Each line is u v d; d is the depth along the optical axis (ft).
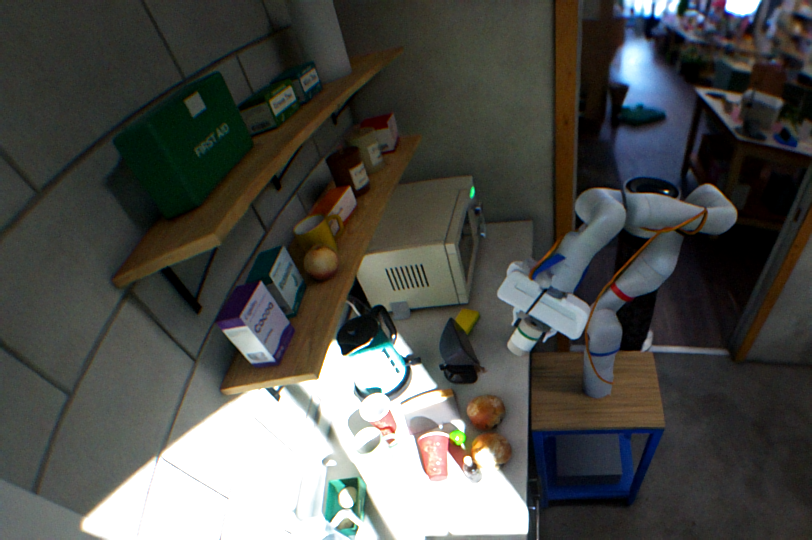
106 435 1.263
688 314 7.994
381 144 3.015
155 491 1.619
